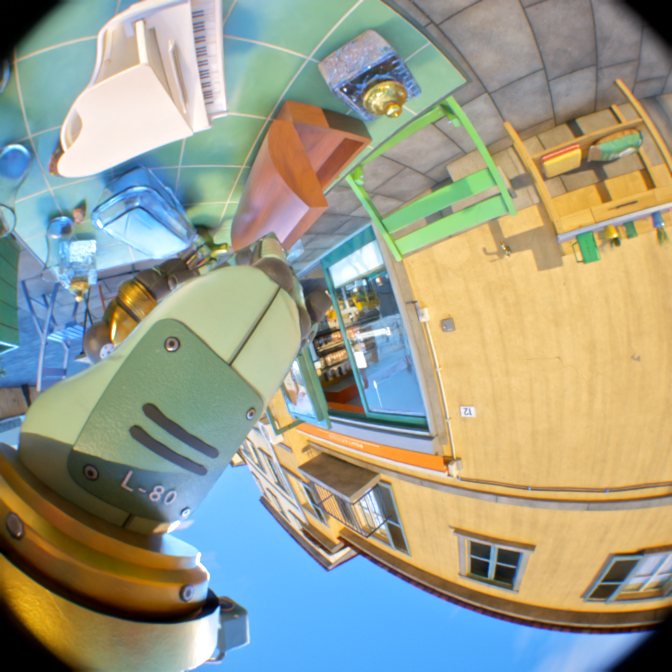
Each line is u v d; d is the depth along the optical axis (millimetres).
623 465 923
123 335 212
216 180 301
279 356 64
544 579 1348
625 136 418
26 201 93
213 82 103
